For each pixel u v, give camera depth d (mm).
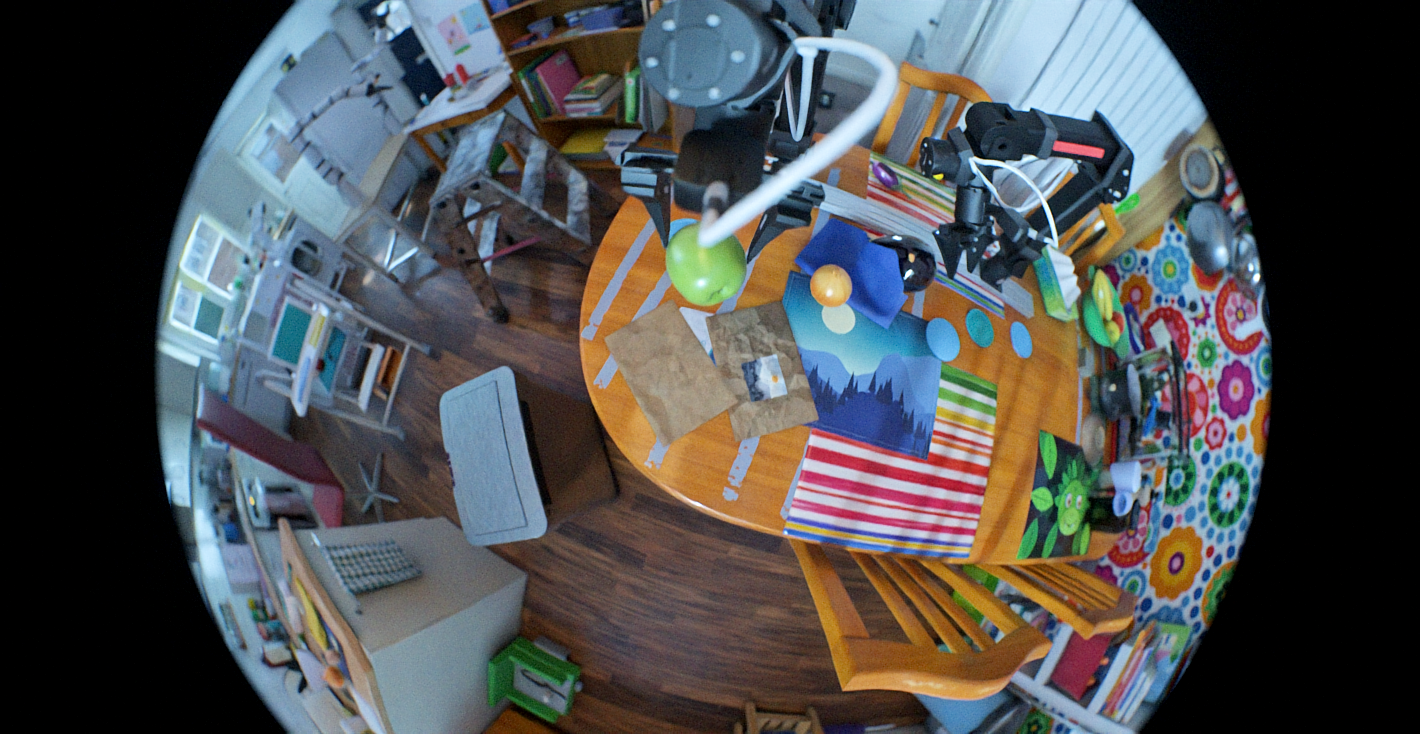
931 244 526
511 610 927
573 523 1117
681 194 151
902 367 485
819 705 871
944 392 474
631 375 489
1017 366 483
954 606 304
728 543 1098
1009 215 263
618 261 542
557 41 699
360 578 387
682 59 100
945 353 484
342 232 842
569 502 736
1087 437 418
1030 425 452
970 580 381
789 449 460
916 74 442
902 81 479
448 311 1362
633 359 496
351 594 310
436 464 1165
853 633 243
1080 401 455
